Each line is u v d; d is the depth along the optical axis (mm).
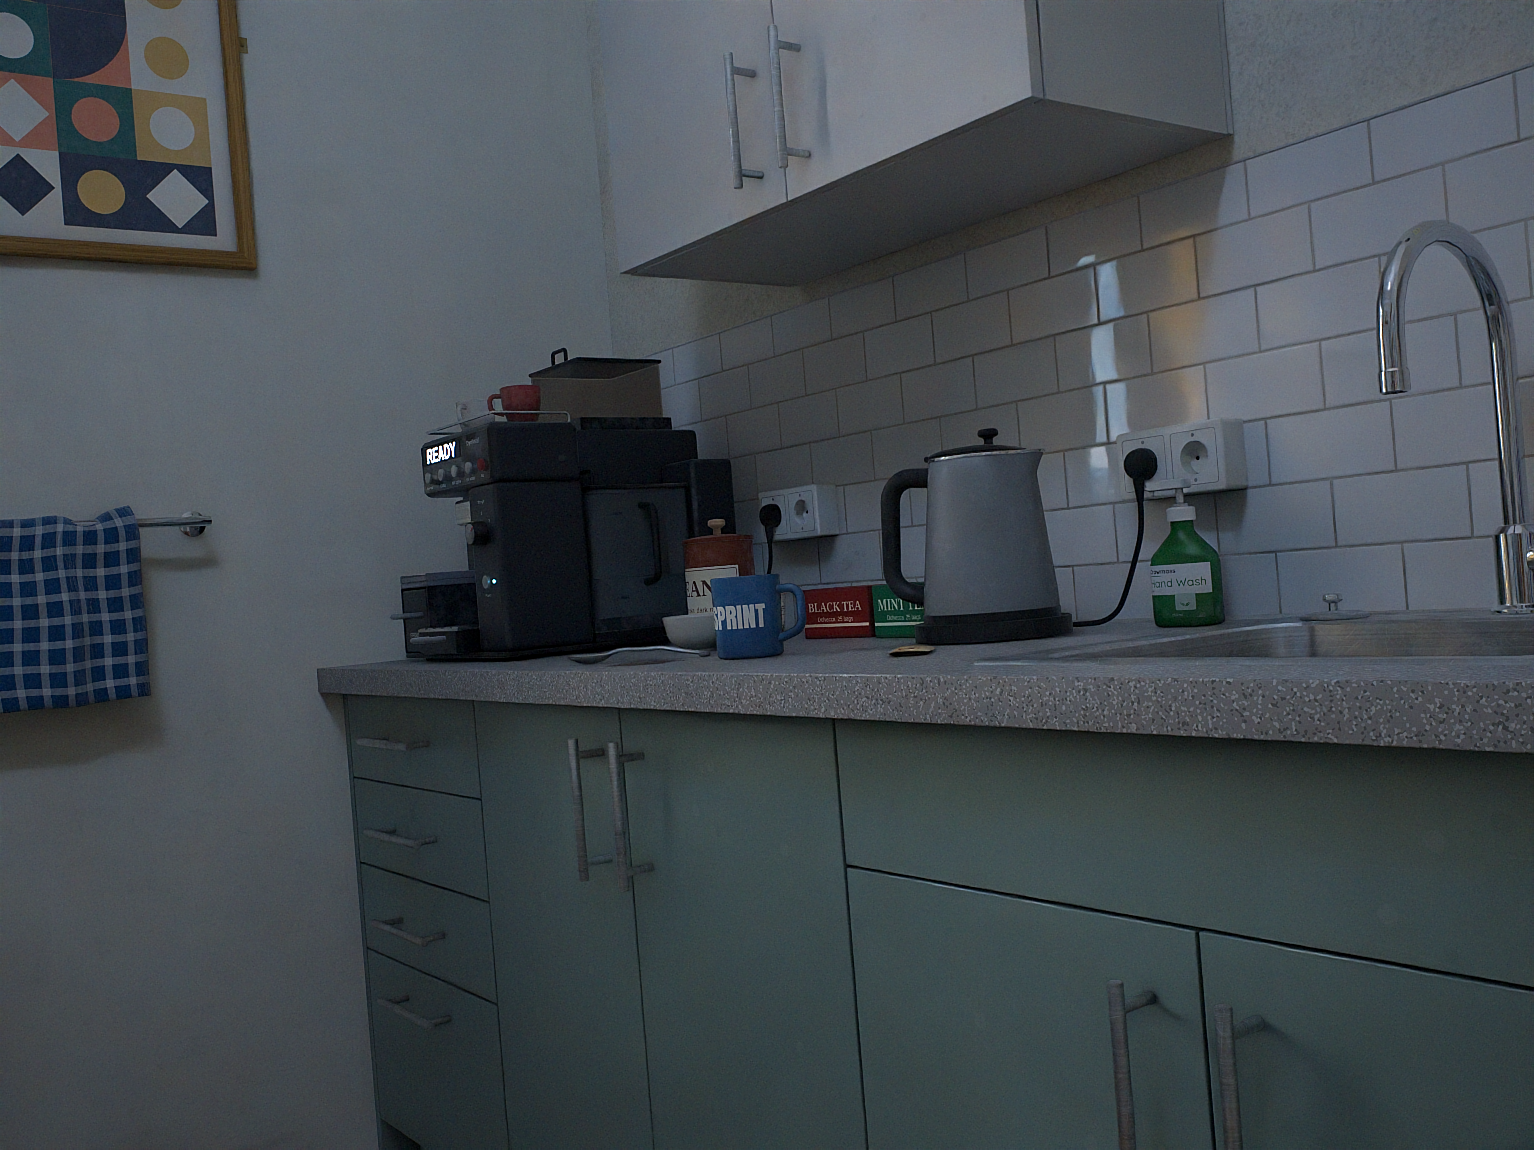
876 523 2160
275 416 2378
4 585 2063
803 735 1392
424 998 2211
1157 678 996
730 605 1643
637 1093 1698
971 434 1987
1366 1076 930
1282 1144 985
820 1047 1402
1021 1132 1187
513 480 2099
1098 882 1103
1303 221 1559
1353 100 1513
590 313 2742
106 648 2138
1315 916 953
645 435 2341
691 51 1908
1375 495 1512
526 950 1913
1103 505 1807
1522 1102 849
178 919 2251
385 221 2507
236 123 2340
